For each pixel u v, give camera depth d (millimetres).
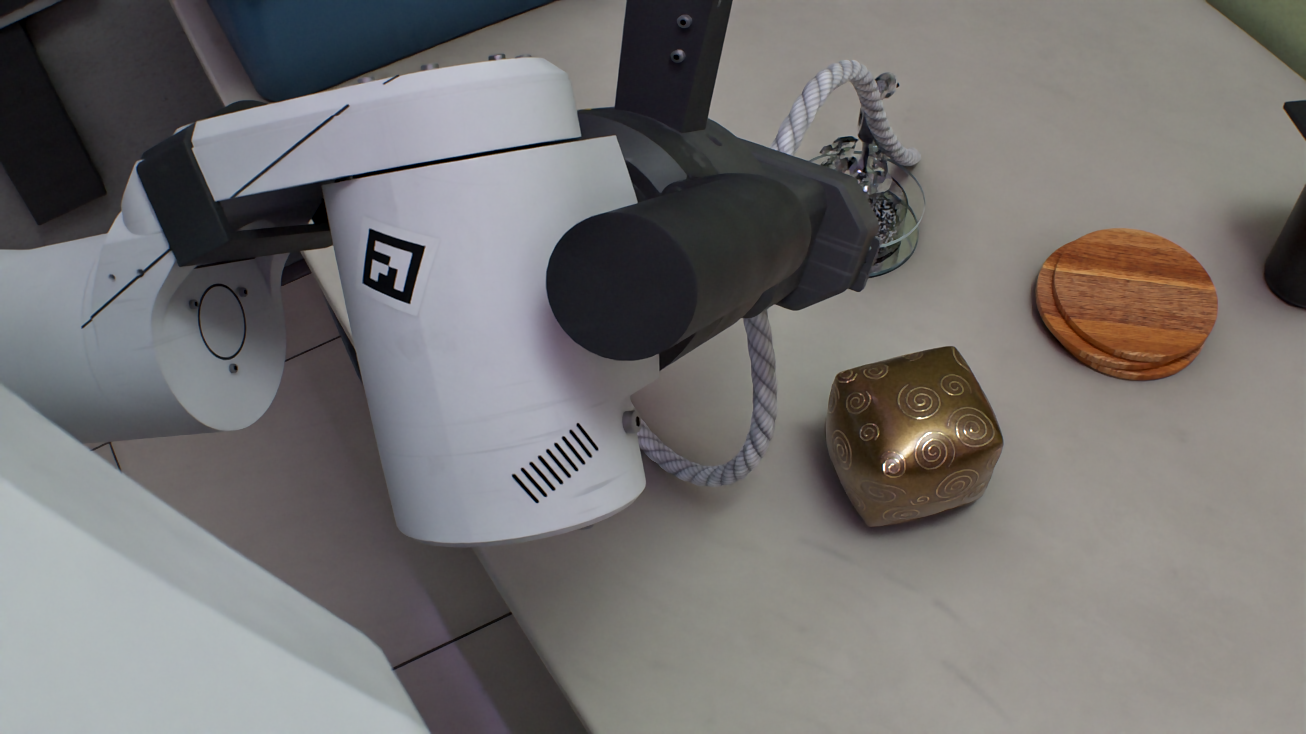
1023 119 826
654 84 371
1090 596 623
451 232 287
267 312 367
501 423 295
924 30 883
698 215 286
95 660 69
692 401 704
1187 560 631
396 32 858
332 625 100
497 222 289
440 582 1506
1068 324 707
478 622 1473
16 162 1389
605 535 657
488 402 294
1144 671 596
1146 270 719
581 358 303
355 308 304
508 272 291
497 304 291
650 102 376
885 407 605
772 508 662
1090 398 694
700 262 271
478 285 289
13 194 1455
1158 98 837
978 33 880
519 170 290
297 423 1648
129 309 314
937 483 601
